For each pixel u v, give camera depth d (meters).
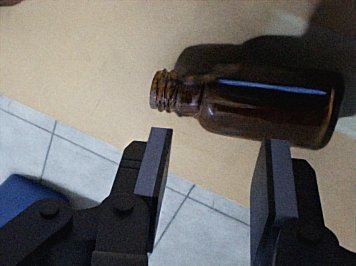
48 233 0.115
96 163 1.303
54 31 0.213
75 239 0.119
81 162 1.327
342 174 0.192
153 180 0.128
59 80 0.228
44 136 1.330
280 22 0.168
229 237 1.248
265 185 0.125
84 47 0.211
